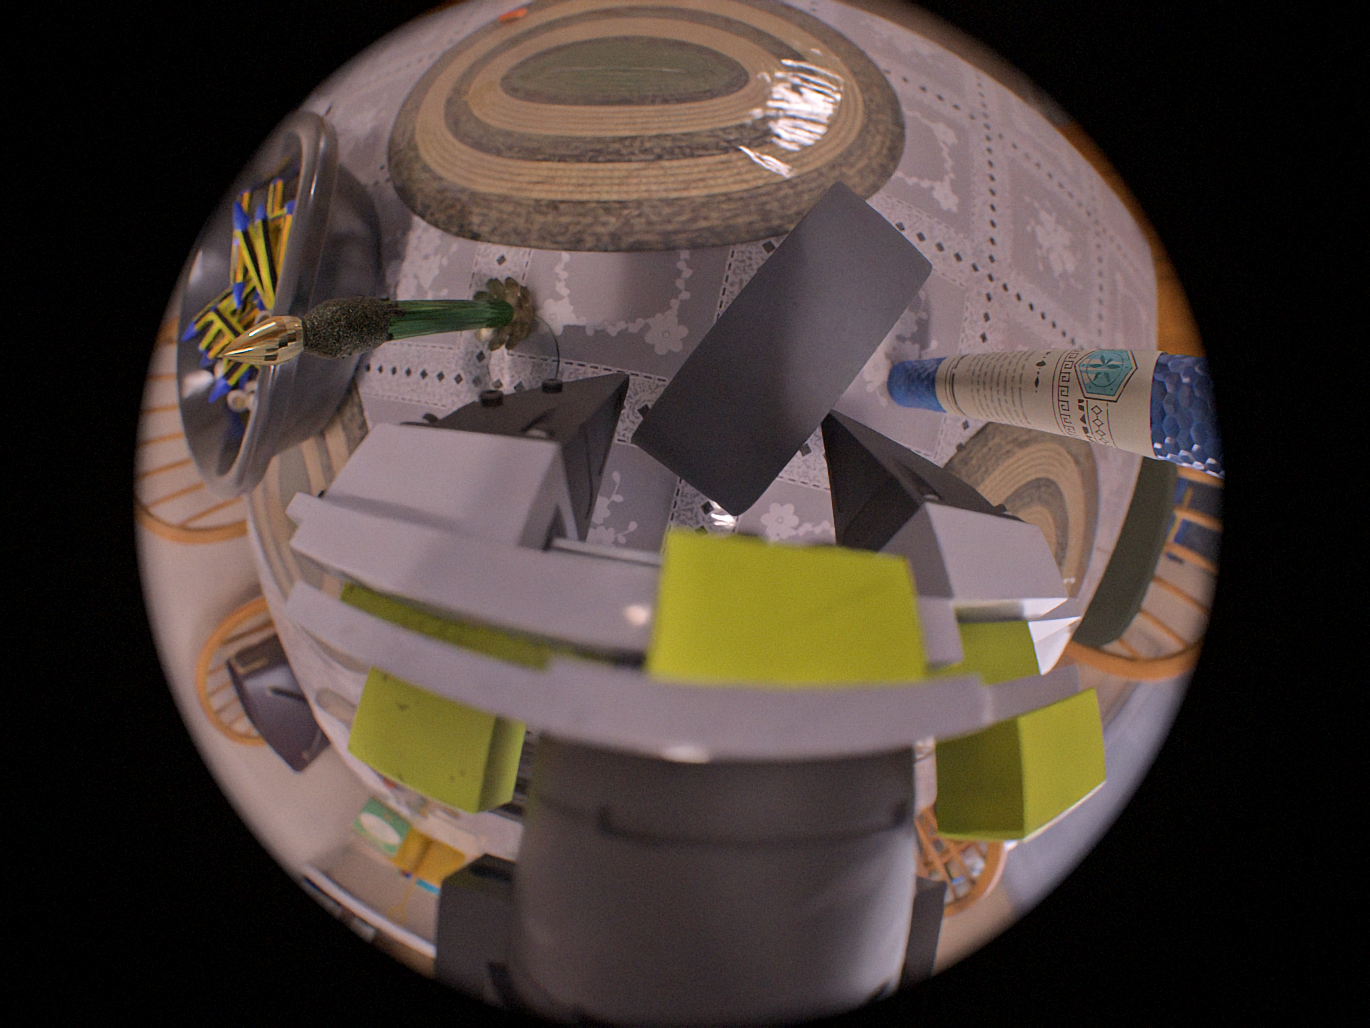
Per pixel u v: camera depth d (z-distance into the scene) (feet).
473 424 0.208
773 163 0.499
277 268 0.346
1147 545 0.666
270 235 0.306
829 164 0.489
